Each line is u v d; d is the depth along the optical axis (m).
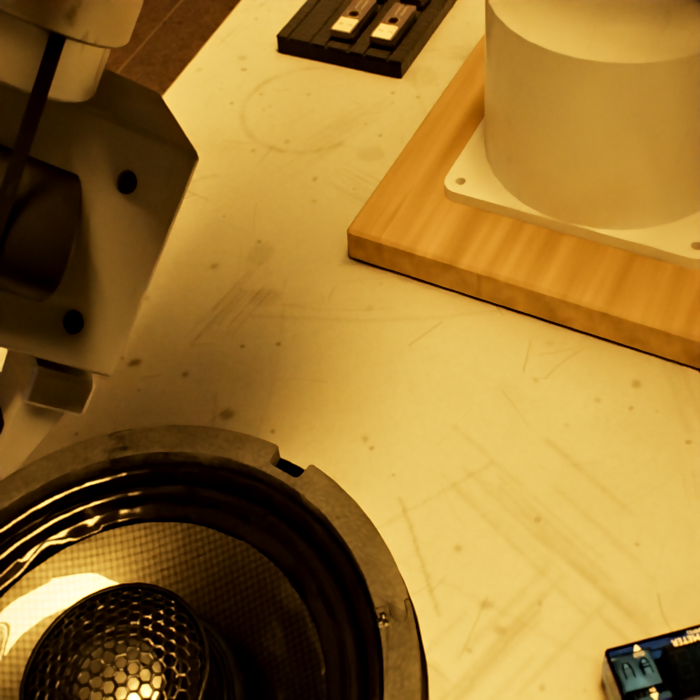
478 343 0.468
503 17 0.463
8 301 0.315
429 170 0.528
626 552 0.391
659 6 0.440
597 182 0.465
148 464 0.333
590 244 0.480
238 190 0.558
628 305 0.452
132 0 0.287
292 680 0.291
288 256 0.519
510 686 0.360
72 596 0.317
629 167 0.458
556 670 0.362
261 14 0.679
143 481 0.331
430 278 0.493
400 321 0.482
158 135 0.314
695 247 0.469
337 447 0.436
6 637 0.307
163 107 0.341
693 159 0.461
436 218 0.502
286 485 0.318
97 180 0.310
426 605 0.384
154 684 0.276
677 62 0.430
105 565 0.321
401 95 0.603
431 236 0.494
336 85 0.616
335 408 0.450
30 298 0.309
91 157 0.306
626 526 0.398
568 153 0.463
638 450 0.421
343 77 0.621
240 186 0.560
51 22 0.268
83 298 0.325
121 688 0.275
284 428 0.446
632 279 0.463
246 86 0.624
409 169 0.530
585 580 0.384
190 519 0.324
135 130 0.309
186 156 0.319
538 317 0.475
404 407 0.447
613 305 0.453
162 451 0.331
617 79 0.435
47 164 0.301
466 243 0.489
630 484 0.411
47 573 0.318
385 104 0.599
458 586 0.388
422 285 0.496
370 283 0.501
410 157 0.536
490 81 0.491
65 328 0.325
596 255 0.475
